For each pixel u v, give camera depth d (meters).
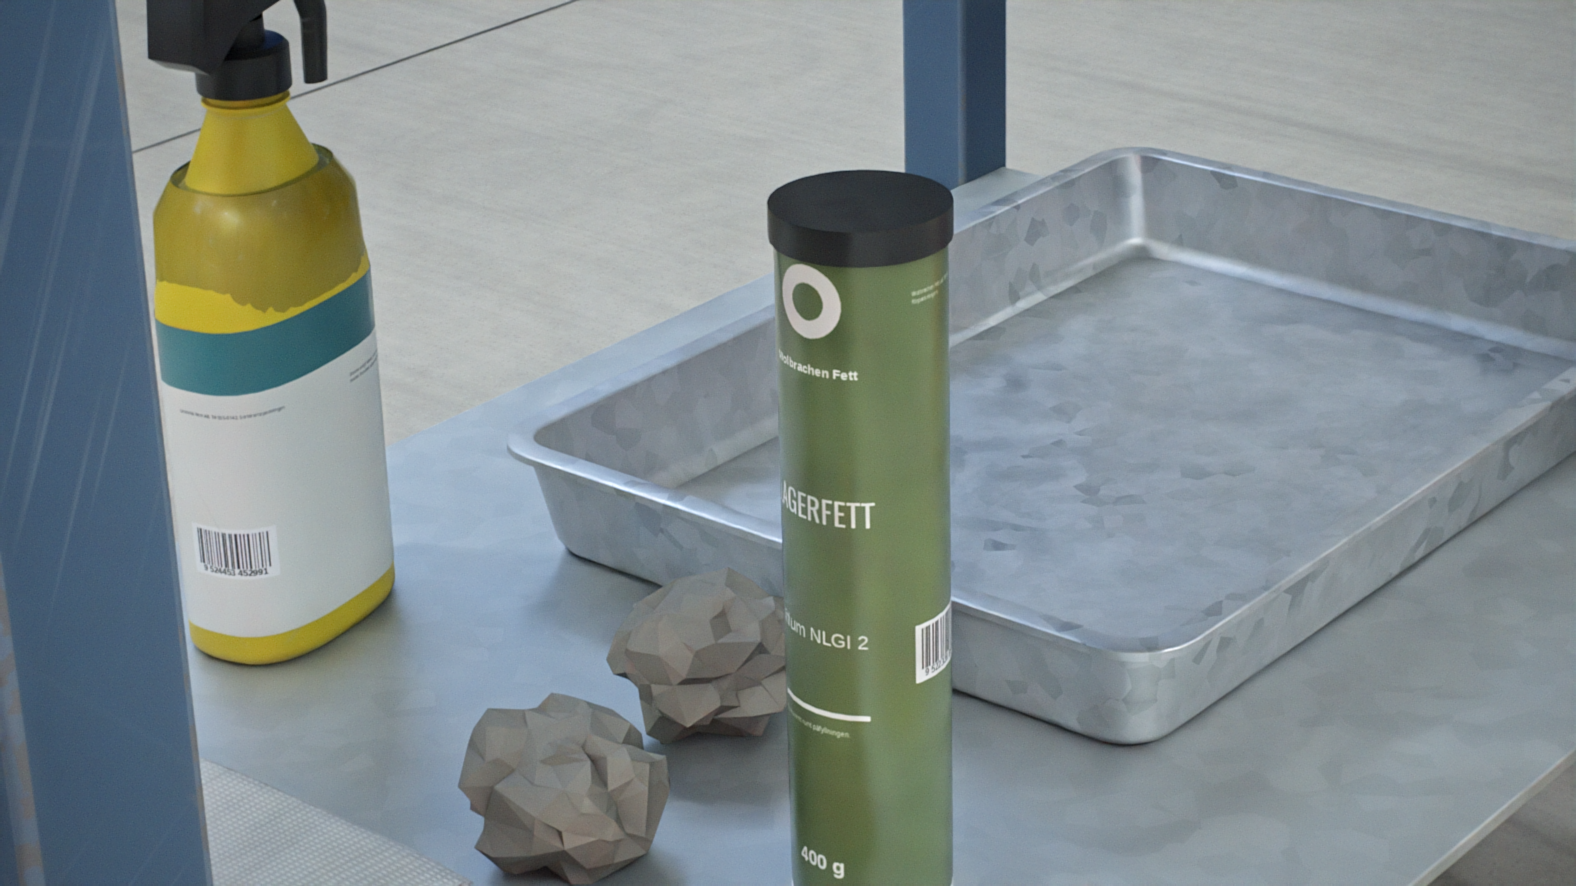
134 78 2.719
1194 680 1.176
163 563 0.567
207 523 1.227
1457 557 1.310
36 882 0.563
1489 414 1.427
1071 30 2.773
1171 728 1.177
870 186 1.012
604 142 2.539
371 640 1.269
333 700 1.225
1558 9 2.793
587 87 2.665
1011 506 1.355
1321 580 1.230
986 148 1.735
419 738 1.197
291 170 1.204
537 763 1.094
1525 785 1.146
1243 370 1.479
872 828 1.058
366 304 1.248
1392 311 1.535
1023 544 1.322
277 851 1.116
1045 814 1.137
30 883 0.563
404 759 1.183
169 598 0.570
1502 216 2.340
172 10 1.157
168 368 1.210
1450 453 1.280
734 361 1.411
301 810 1.142
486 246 2.337
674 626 1.166
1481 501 1.327
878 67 2.694
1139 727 1.168
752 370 1.421
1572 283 1.480
